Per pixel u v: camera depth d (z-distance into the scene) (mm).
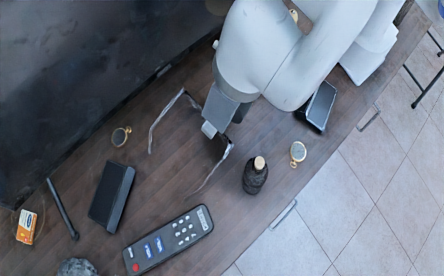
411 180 1063
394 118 1154
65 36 266
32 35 231
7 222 426
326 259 959
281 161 487
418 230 995
